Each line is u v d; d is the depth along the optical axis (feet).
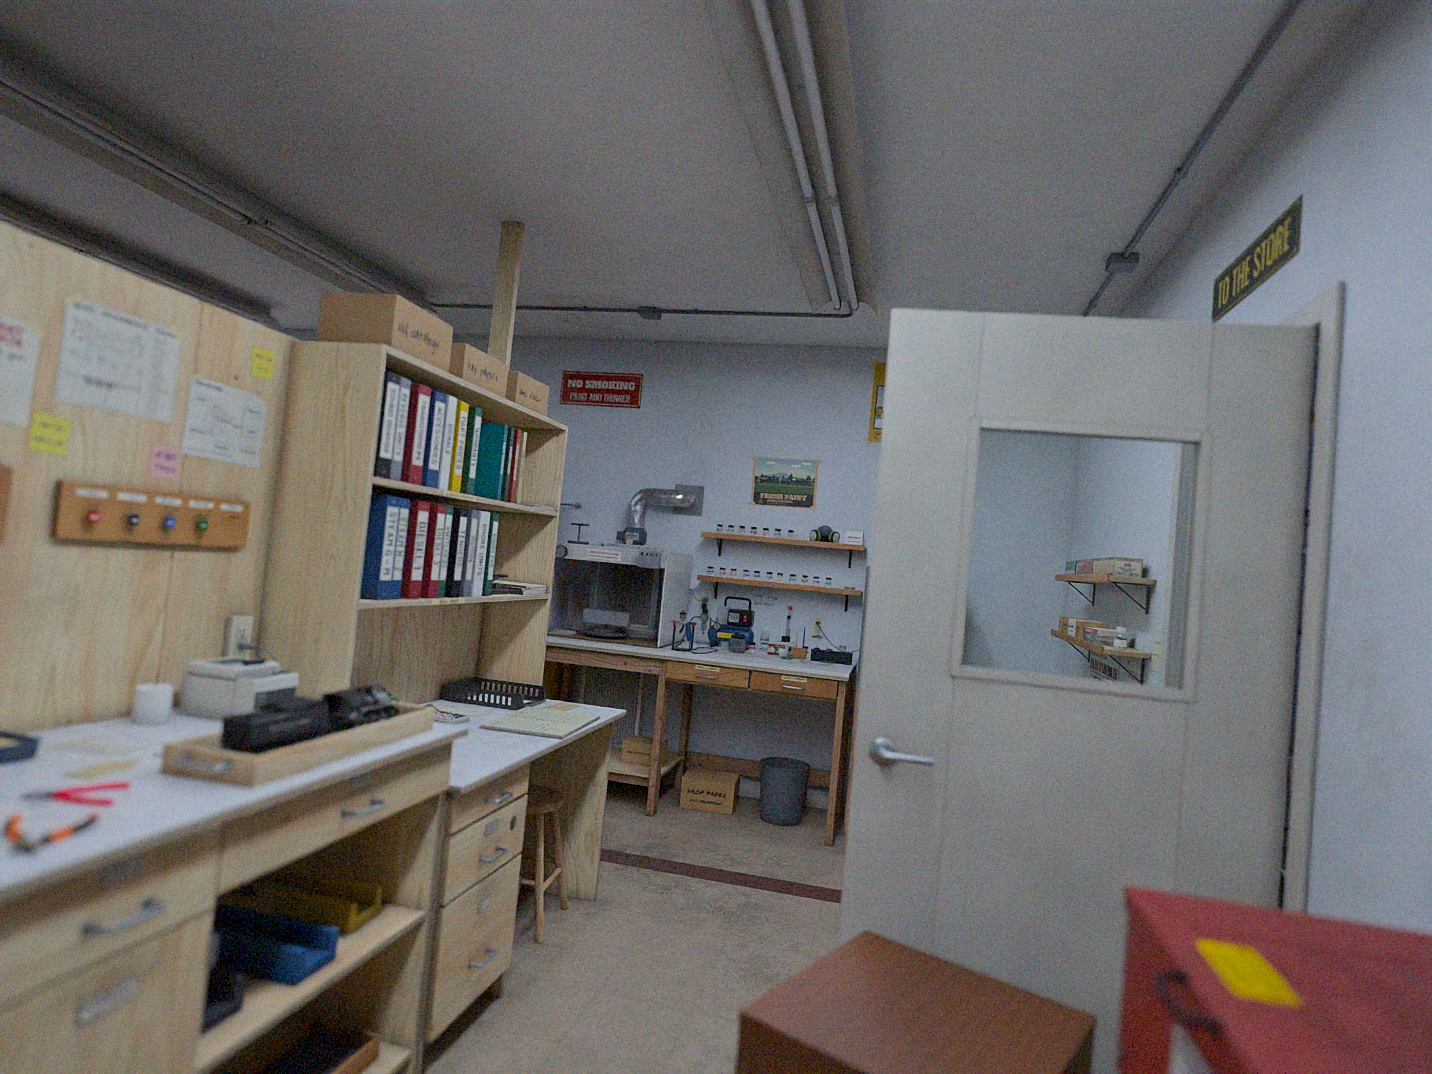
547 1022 8.049
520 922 10.131
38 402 5.481
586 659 15.142
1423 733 4.710
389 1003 6.918
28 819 4.083
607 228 11.710
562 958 9.338
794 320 15.245
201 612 6.908
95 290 5.797
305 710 5.574
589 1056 7.569
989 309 13.630
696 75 7.796
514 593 10.633
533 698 11.147
